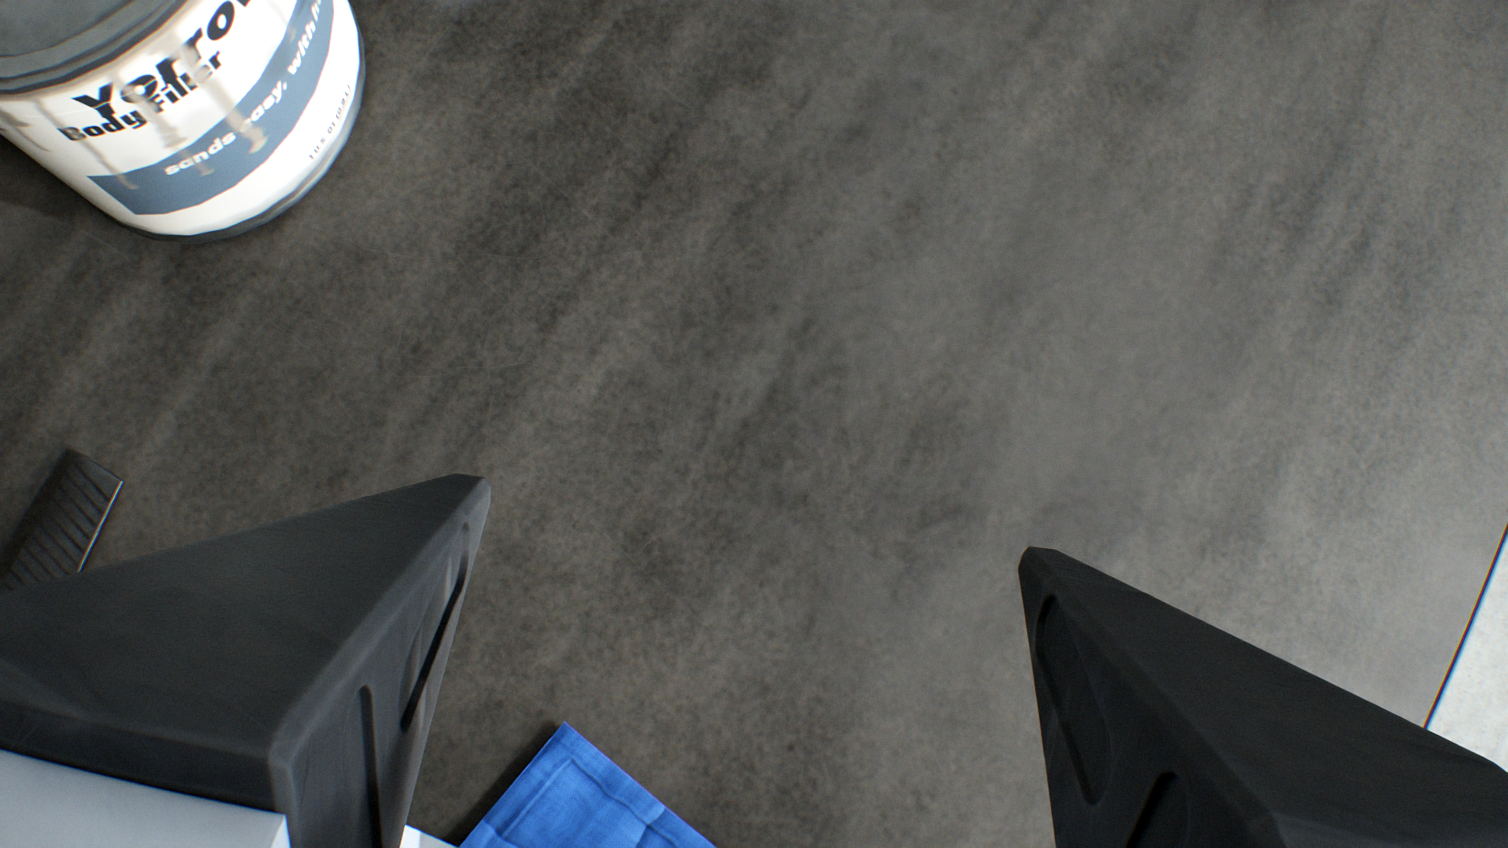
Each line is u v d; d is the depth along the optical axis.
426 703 0.093
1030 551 0.119
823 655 0.340
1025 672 0.347
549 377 0.342
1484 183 0.397
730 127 0.361
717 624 0.338
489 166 0.350
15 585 0.306
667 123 0.359
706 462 0.344
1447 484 0.375
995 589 0.349
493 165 0.350
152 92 0.241
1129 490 0.359
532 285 0.346
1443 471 0.376
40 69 0.213
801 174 0.362
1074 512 0.356
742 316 0.352
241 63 0.261
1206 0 0.392
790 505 0.346
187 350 0.330
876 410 0.353
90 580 0.071
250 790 0.057
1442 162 0.396
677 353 0.348
